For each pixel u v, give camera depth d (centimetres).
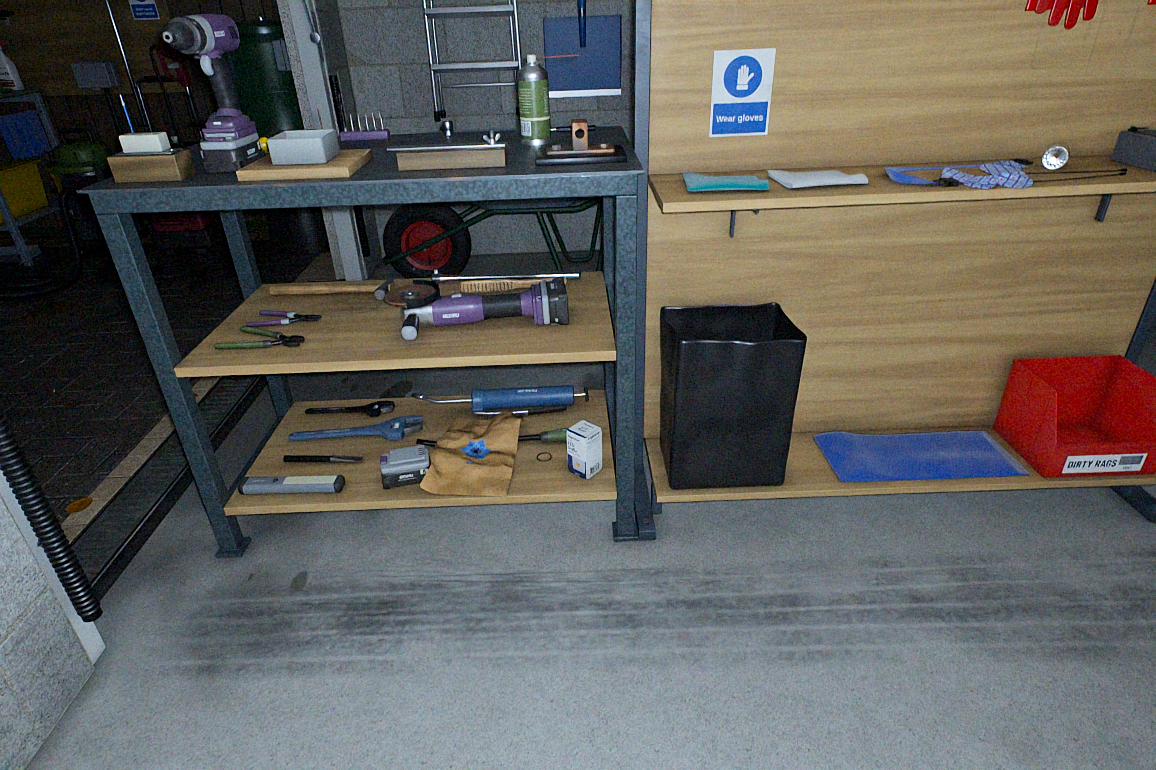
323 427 187.0
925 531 163.7
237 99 133.8
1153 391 158.1
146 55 365.7
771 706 124.9
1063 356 169.6
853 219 152.1
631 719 123.6
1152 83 140.1
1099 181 127.2
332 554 163.6
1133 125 143.9
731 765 115.7
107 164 358.6
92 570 162.2
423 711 126.4
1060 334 166.7
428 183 123.8
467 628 142.8
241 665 136.8
